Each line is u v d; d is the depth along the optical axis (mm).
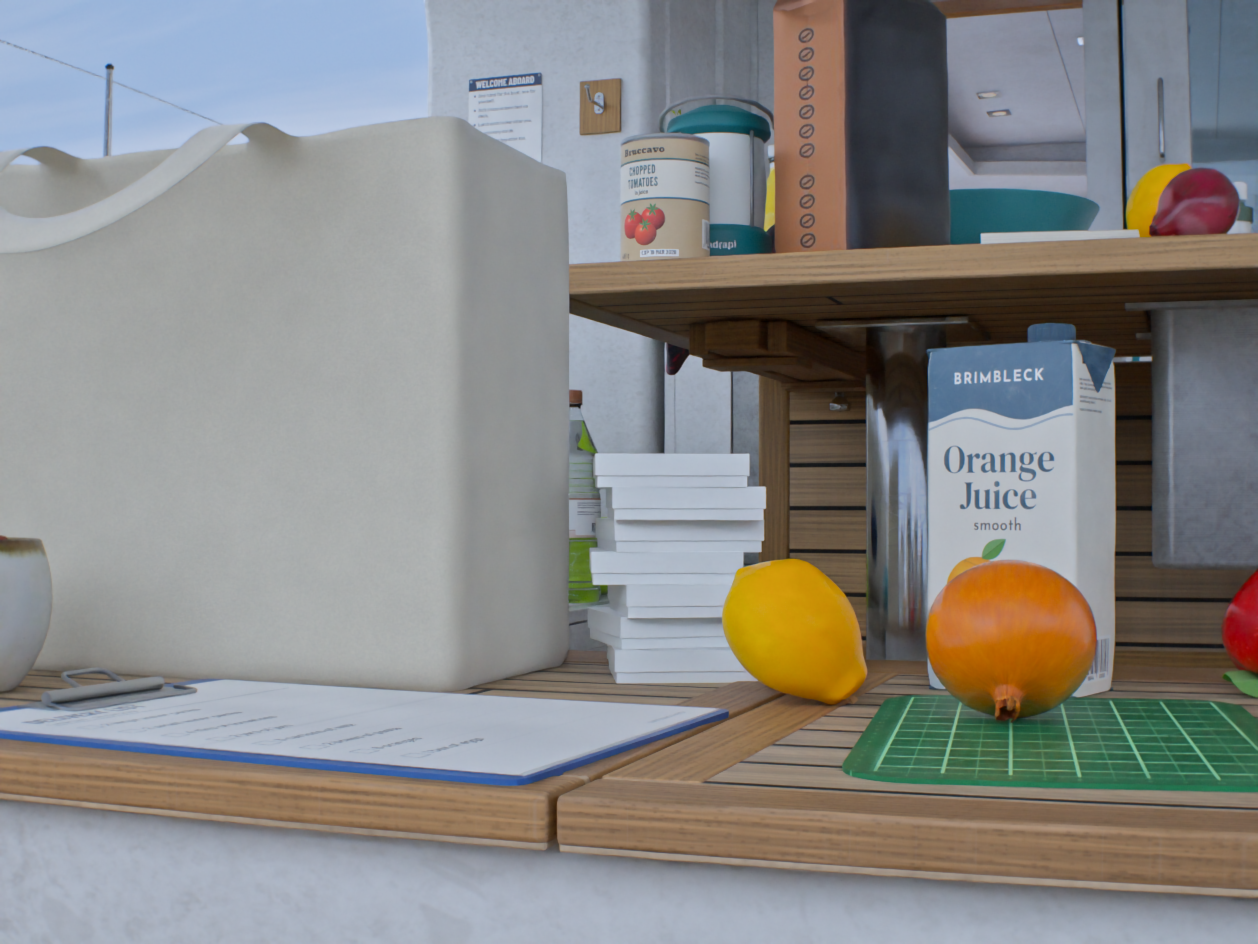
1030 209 1493
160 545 951
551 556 1010
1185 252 1137
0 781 647
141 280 965
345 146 899
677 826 549
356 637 899
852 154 1262
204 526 941
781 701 837
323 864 619
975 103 5673
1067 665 720
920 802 548
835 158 1267
